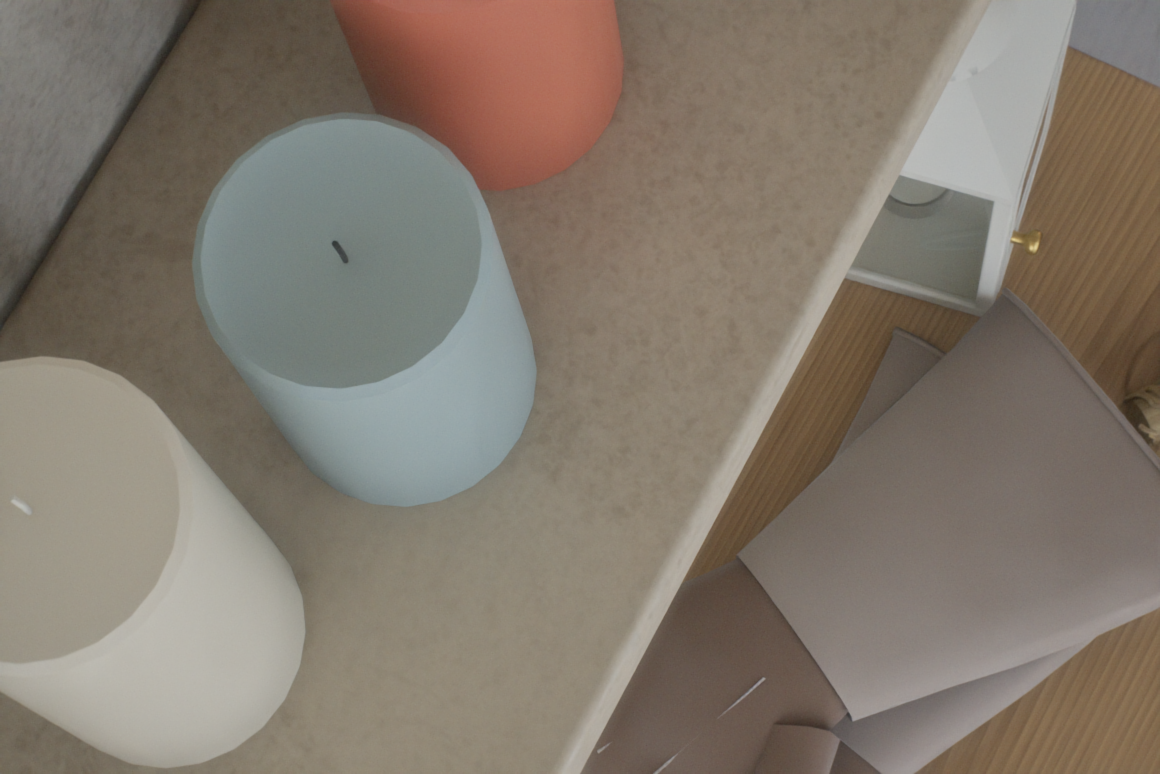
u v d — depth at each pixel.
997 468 1.159
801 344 0.692
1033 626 1.129
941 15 0.705
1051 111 1.216
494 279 0.597
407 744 0.662
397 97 0.653
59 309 0.701
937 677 1.131
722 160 0.698
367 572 0.675
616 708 1.140
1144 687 1.189
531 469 0.679
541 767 0.657
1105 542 1.136
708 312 0.687
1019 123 1.091
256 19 0.720
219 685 0.612
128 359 0.696
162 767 0.662
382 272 0.597
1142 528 1.136
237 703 0.633
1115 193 1.255
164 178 0.709
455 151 0.674
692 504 0.673
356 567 0.675
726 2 0.711
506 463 0.680
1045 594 1.132
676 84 0.705
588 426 0.681
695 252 0.692
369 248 0.599
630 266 0.692
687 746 1.127
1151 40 1.938
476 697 0.664
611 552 0.671
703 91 0.704
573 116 0.674
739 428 0.678
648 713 1.135
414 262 0.596
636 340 0.686
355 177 0.602
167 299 0.700
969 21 0.707
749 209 0.694
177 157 0.711
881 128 0.697
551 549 0.673
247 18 0.720
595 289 0.691
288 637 0.651
